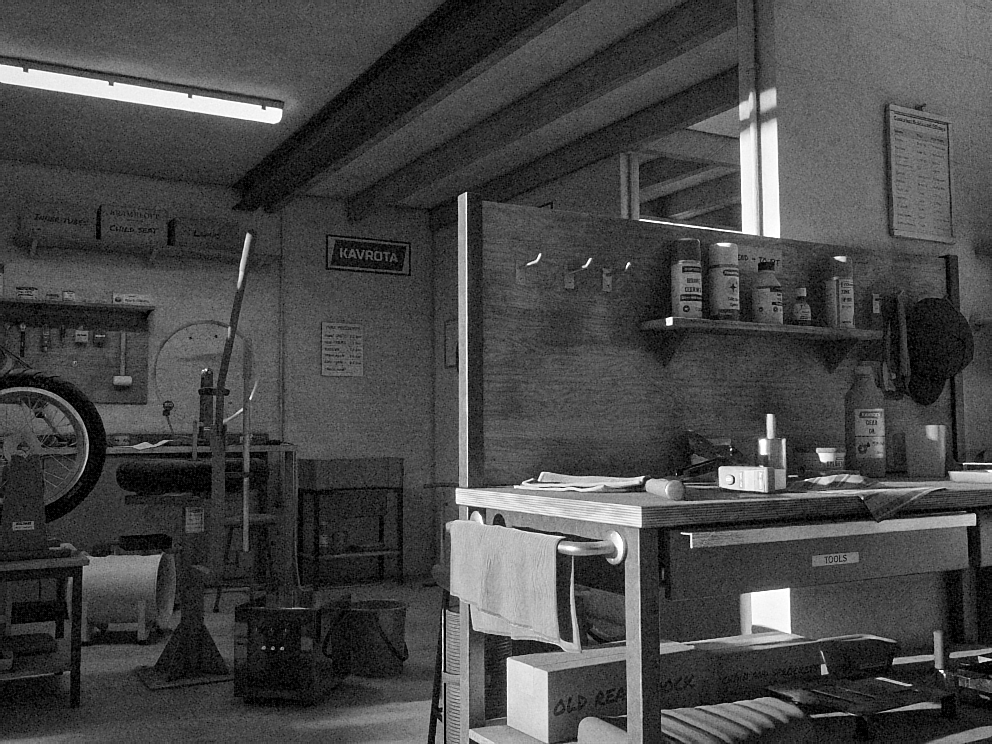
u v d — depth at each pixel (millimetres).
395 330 6779
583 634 2508
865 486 1687
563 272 1901
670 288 2028
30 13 3708
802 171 2287
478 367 1784
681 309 1954
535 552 1406
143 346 5942
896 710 1829
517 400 1833
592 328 1926
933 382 2372
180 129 5121
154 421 5965
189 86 4492
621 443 1942
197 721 3303
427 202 6762
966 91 2606
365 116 4463
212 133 5192
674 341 1977
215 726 3245
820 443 2210
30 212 5464
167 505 5970
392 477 6286
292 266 6450
